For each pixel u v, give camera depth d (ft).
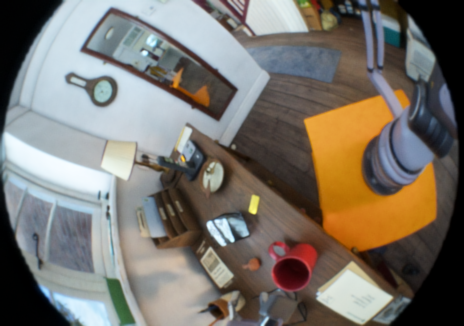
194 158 1.973
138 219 1.476
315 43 3.767
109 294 0.514
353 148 1.230
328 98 3.277
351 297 0.405
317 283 0.674
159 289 0.917
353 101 2.736
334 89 3.165
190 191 1.973
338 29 3.000
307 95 3.764
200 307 0.929
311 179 3.222
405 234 0.472
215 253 1.400
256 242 1.147
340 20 2.834
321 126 1.559
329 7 2.678
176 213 1.733
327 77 3.338
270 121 4.487
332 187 1.318
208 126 4.577
